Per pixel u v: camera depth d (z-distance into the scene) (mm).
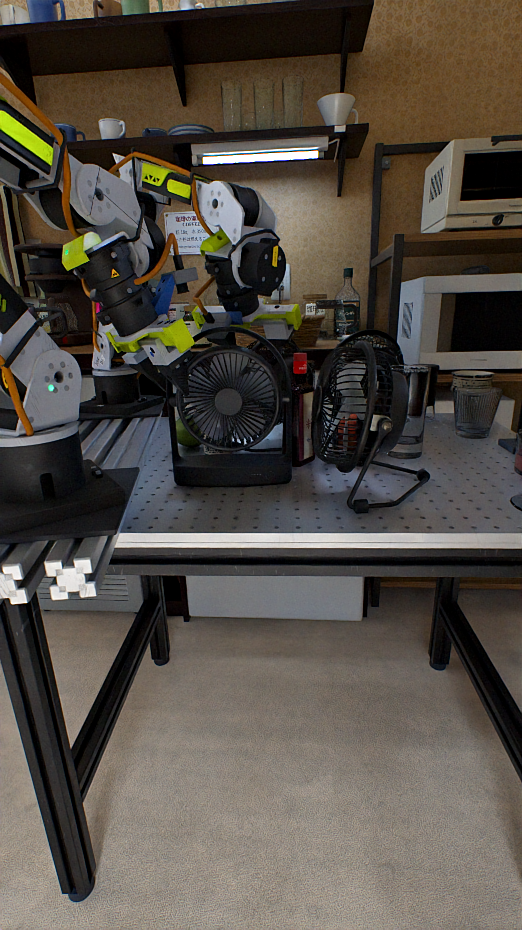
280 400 617
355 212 1542
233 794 944
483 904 760
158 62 1418
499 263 1558
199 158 1352
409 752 1023
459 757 1009
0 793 959
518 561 534
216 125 1492
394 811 904
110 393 946
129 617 1506
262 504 593
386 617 1471
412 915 749
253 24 1243
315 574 543
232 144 1315
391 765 995
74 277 1459
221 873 812
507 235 1140
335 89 1435
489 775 968
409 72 1406
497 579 1484
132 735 1083
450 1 1344
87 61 1402
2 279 402
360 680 1225
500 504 573
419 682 1213
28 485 453
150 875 812
